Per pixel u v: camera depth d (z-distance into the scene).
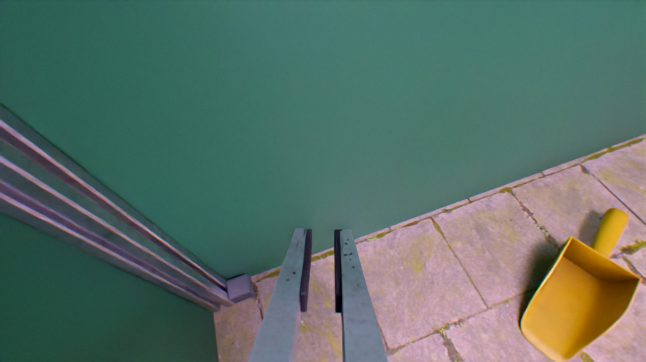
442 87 0.242
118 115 0.166
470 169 0.393
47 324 0.161
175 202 0.242
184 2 0.135
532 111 0.326
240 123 0.200
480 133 0.325
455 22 0.195
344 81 0.202
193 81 0.166
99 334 0.195
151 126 0.179
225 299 0.380
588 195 0.472
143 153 0.193
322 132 0.236
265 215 0.307
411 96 0.238
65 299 0.178
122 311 0.224
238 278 0.403
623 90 0.362
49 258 0.176
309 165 0.265
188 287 0.325
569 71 0.288
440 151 0.326
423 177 0.364
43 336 0.157
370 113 0.237
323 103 0.212
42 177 0.151
